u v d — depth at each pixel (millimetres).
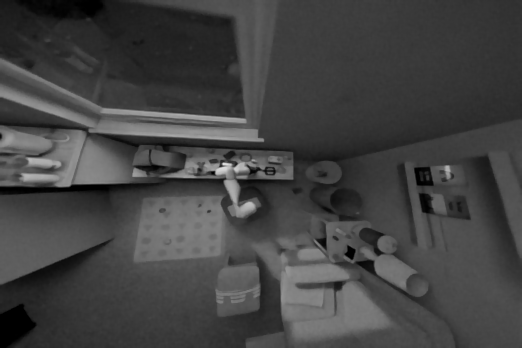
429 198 786
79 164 735
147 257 1382
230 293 1088
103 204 1365
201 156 1056
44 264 917
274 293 1476
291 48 275
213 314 1369
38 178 602
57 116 599
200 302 1374
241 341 1356
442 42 258
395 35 247
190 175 1018
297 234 1628
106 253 1350
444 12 213
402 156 980
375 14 217
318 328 1051
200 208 1535
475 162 656
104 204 1374
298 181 1758
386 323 808
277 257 1549
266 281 1488
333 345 947
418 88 384
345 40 257
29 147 617
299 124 640
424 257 828
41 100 543
